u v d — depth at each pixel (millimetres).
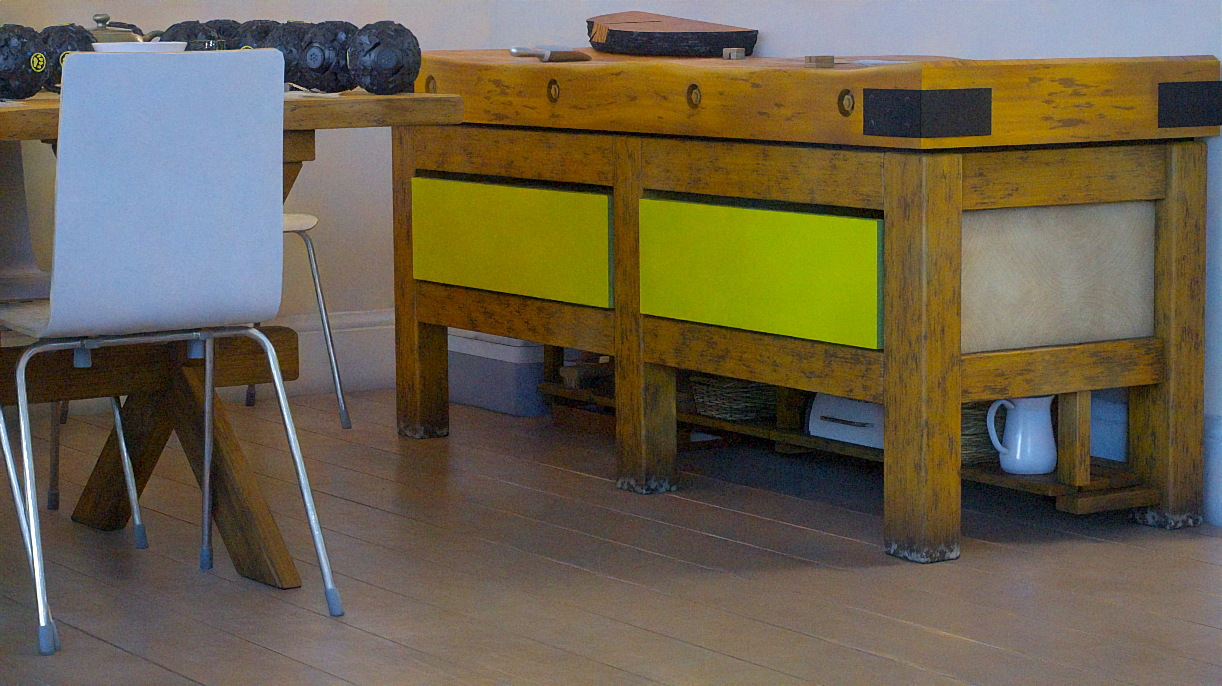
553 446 6020
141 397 4926
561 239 5578
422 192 6022
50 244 6492
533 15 6866
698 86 5144
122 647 4176
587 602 4458
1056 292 4881
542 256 5641
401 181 6109
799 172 4939
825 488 5474
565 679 3953
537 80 5598
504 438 6137
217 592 4561
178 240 4237
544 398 6359
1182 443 5002
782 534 5007
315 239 6837
